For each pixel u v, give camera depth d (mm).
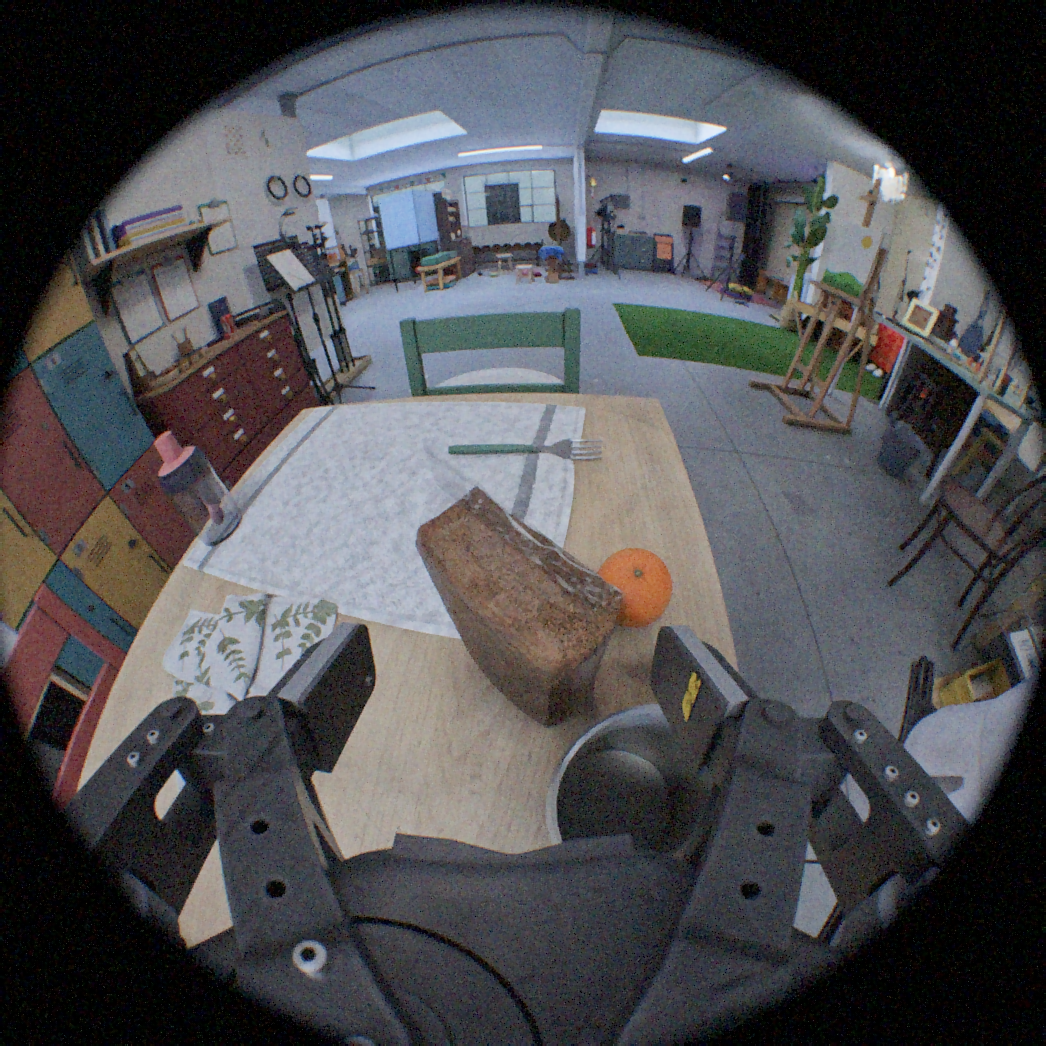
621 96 1769
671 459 427
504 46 973
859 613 992
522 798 202
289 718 58
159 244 743
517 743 228
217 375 1126
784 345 3028
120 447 782
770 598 1091
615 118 2809
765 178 3698
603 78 1430
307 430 538
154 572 979
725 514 1371
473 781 211
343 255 6594
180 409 973
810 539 1249
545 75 1440
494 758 221
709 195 4936
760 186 4048
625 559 270
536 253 6372
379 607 304
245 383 1301
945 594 952
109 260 523
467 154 4056
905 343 1640
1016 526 542
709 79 1090
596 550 338
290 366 1589
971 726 97
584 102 1806
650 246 5965
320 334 1840
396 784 208
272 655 274
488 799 202
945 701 632
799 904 442
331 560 343
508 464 427
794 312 3326
